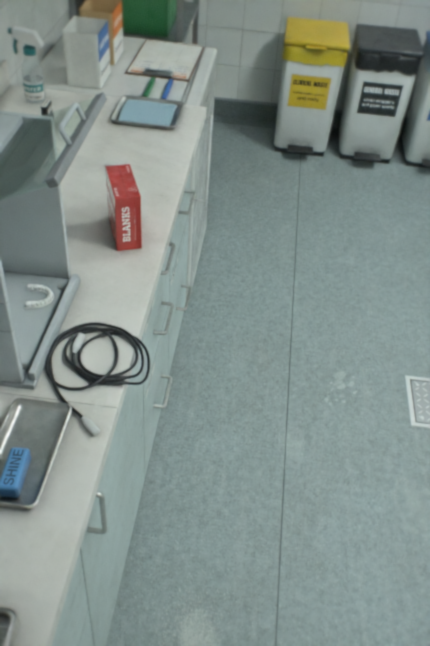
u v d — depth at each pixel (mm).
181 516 2022
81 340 1254
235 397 2382
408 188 3513
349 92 3502
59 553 954
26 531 976
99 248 1484
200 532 1987
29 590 913
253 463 2178
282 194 3398
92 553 1310
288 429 2290
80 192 1646
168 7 2579
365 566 1940
